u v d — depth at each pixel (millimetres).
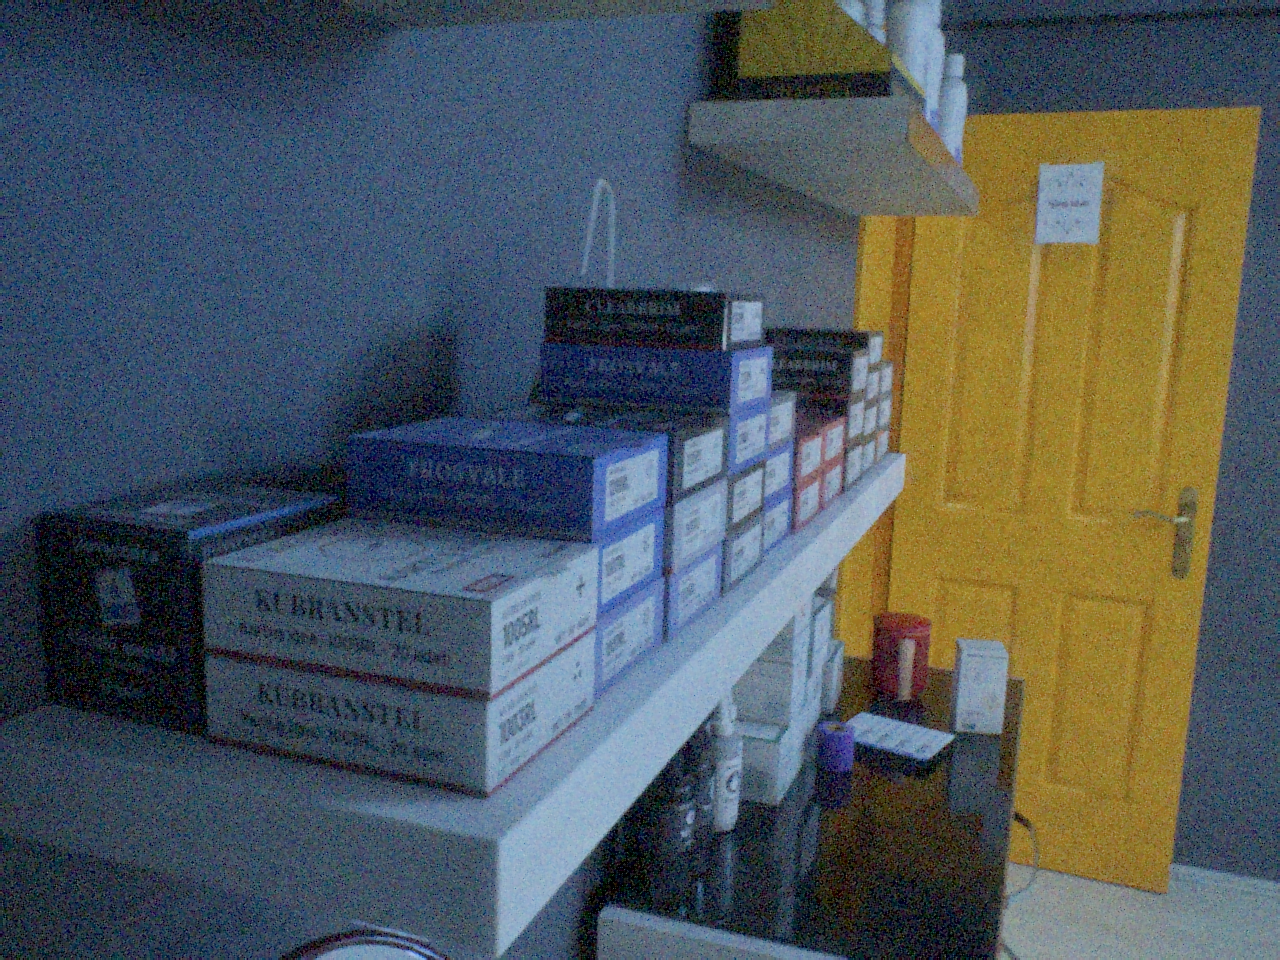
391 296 709
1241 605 2968
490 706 402
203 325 555
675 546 586
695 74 1229
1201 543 2858
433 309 758
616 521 515
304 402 636
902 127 1143
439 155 748
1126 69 2874
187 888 580
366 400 693
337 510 526
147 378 524
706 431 624
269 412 608
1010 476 3019
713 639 608
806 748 1465
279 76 592
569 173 944
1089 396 2919
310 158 622
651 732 519
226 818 415
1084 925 2863
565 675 464
